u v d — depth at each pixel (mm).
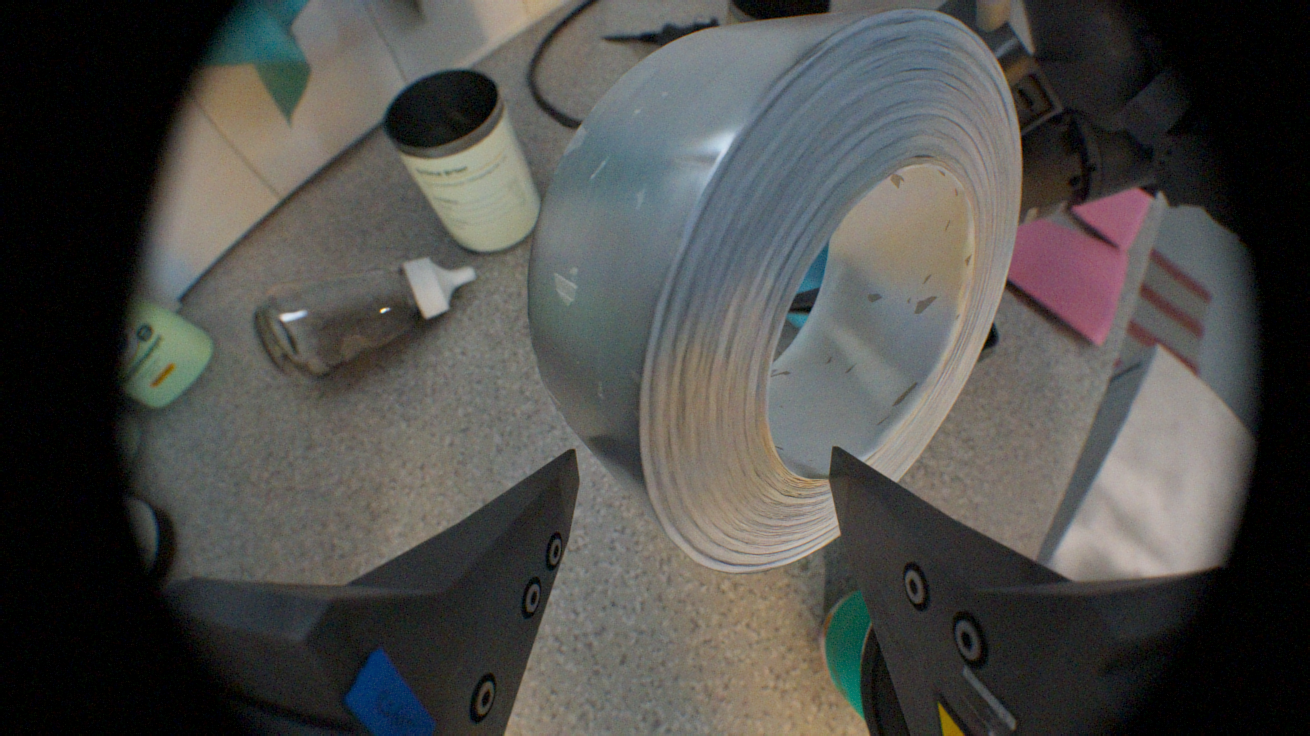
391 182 400
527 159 408
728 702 255
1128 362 474
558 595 277
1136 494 380
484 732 79
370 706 53
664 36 441
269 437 312
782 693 256
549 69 455
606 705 254
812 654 264
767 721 251
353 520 292
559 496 110
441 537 84
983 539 79
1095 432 445
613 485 301
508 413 320
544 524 103
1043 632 53
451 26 423
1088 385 326
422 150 272
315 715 50
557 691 257
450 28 424
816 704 254
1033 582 67
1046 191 211
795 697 255
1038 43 196
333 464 306
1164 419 406
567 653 264
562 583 279
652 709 253
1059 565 360
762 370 92
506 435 314
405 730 59
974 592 66
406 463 306
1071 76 189
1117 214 372
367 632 54
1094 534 368
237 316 350
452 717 71
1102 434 429
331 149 402
